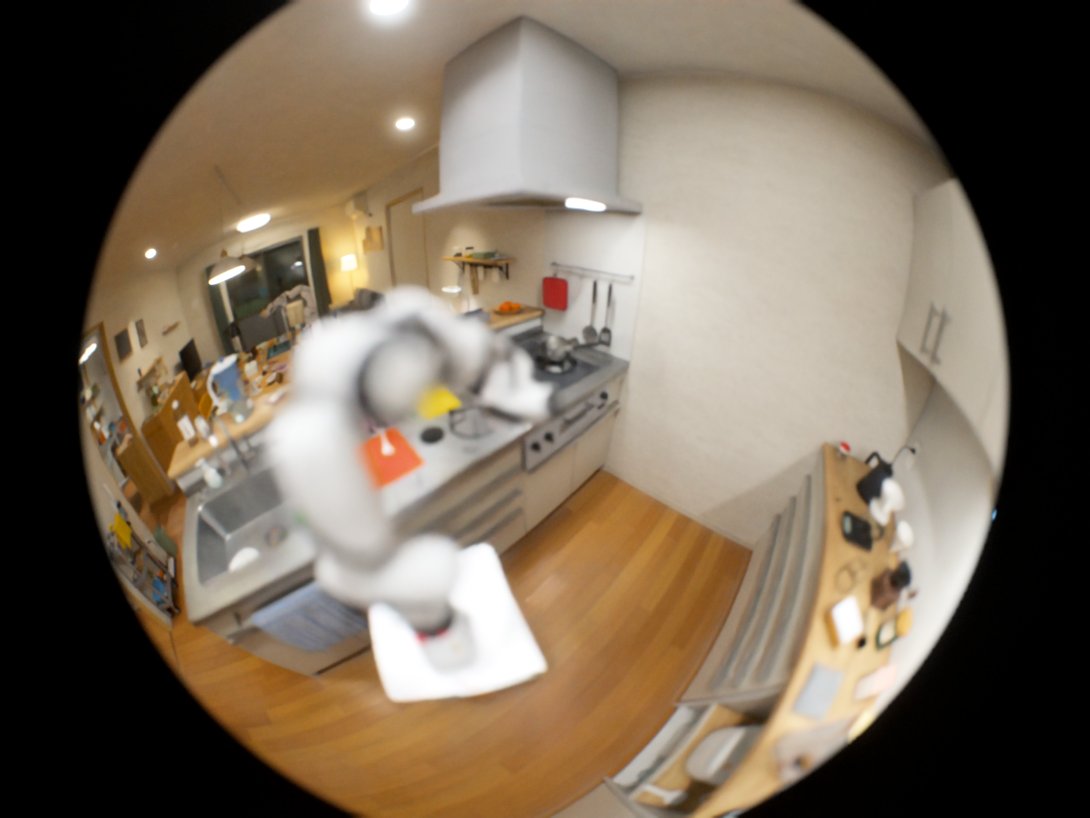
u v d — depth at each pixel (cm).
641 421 161.4
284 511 79.2
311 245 356.9
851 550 43.2
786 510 106.0
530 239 164.1
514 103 59.4
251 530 66.1
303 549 53.1
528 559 140.2
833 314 71.2
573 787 30.7
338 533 24.3
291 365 177.5
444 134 83.8
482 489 102.2
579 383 131.5
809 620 33.9
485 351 48.8
